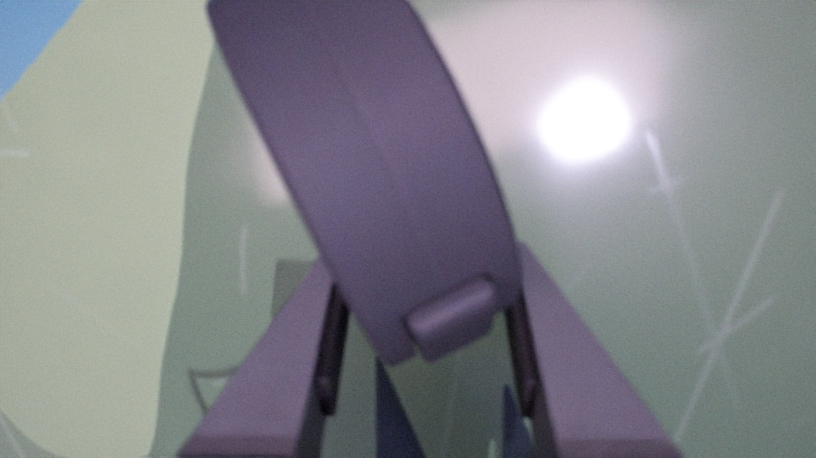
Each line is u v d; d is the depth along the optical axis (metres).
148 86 0.265
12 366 0.296
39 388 0.295
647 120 0.232
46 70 0.272
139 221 0.274
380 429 0.267
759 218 0.230
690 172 0.232
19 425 0.299
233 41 0.066
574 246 0.243
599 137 0.236
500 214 0.068
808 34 0.219
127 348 0.283
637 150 0.234
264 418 0.075
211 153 0.264
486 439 0.260
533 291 0.094
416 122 0.063
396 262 0.066
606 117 0.234
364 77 0.063
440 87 0.063
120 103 0.268
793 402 0.236
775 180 0.227
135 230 0.275
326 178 0.062
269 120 0.062
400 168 0.063
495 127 0.242
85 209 0.278
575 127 0.237
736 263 0.233
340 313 0.095
